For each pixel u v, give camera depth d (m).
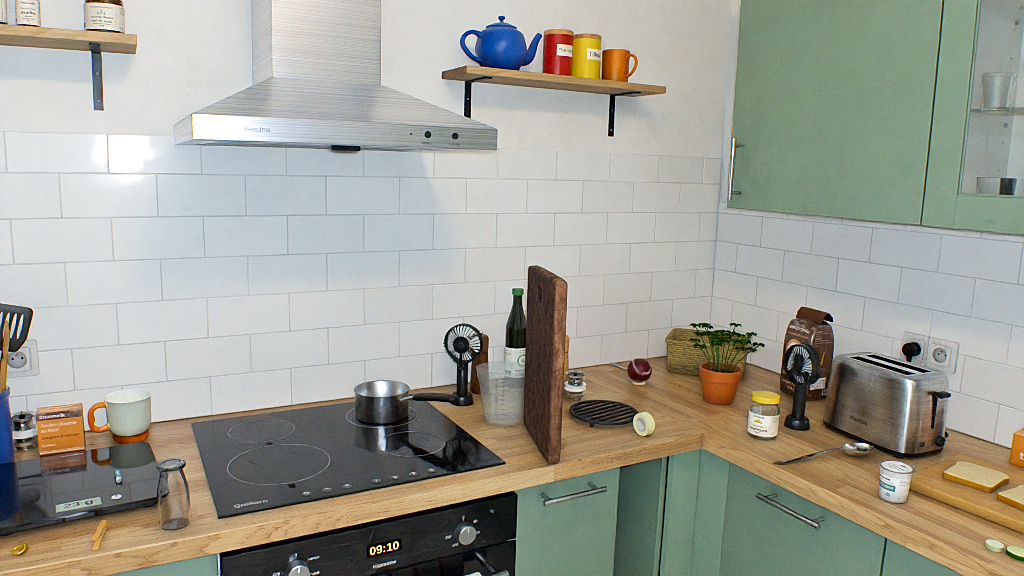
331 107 1.386
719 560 1.775
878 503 1.383
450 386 2.072
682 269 2.453
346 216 1.857
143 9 1.562
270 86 1.416
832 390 1.776
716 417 1.867
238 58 1.675
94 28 1.423
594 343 2.318
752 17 1.899
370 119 1.375
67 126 1.527
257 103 1.317
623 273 2.332
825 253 2.115
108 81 1.552
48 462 1.391
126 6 1.545
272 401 1.838
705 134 2.419
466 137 1.464
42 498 1.241
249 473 1.434
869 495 1.418
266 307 1.794
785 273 2.250
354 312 1.908
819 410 1.940
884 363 1.713
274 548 1.260
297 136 1.301
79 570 1.110
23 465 1.372
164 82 1.607
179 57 1.614
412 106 1.501
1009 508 1.316
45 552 1.118
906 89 1.534
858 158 1.649
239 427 1.682
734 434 1.746
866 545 1.406
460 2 1.921
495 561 1.501
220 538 1.213
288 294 1.816
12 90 1.466
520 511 1.564
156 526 1.219
